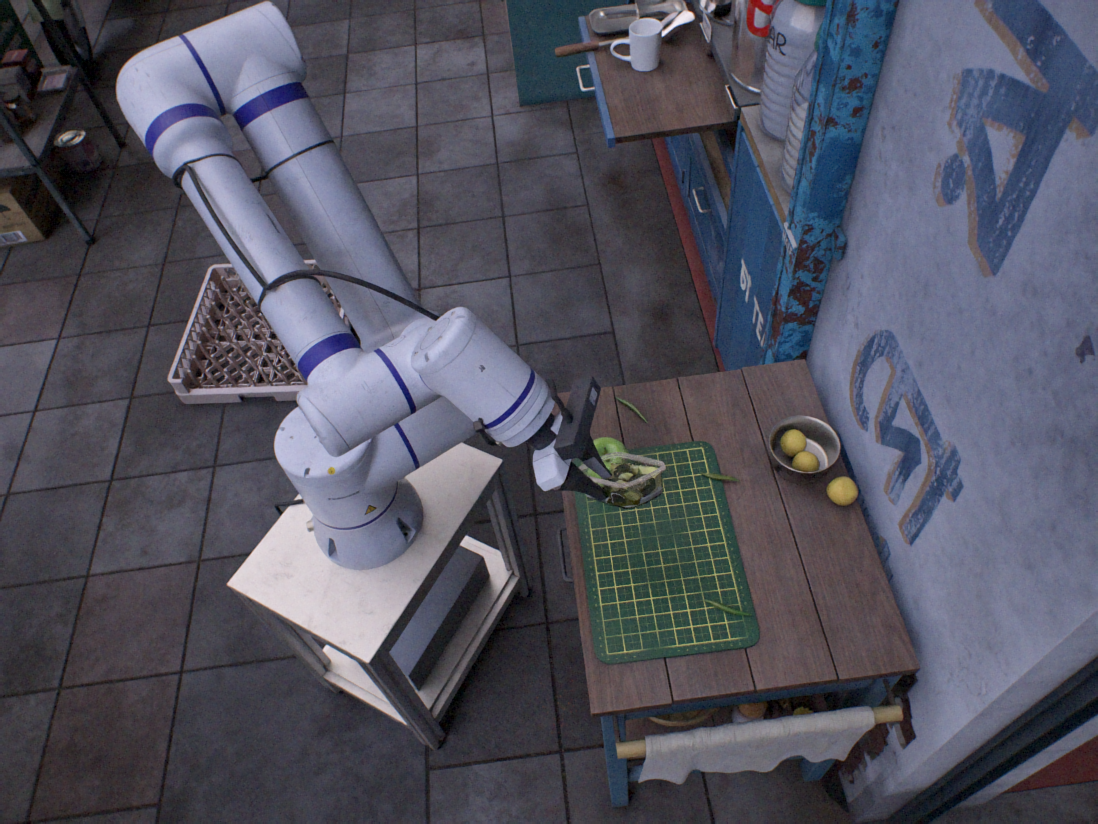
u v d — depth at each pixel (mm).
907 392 1155
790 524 1295
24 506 2337
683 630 1204
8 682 2032
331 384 1060
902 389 1170
